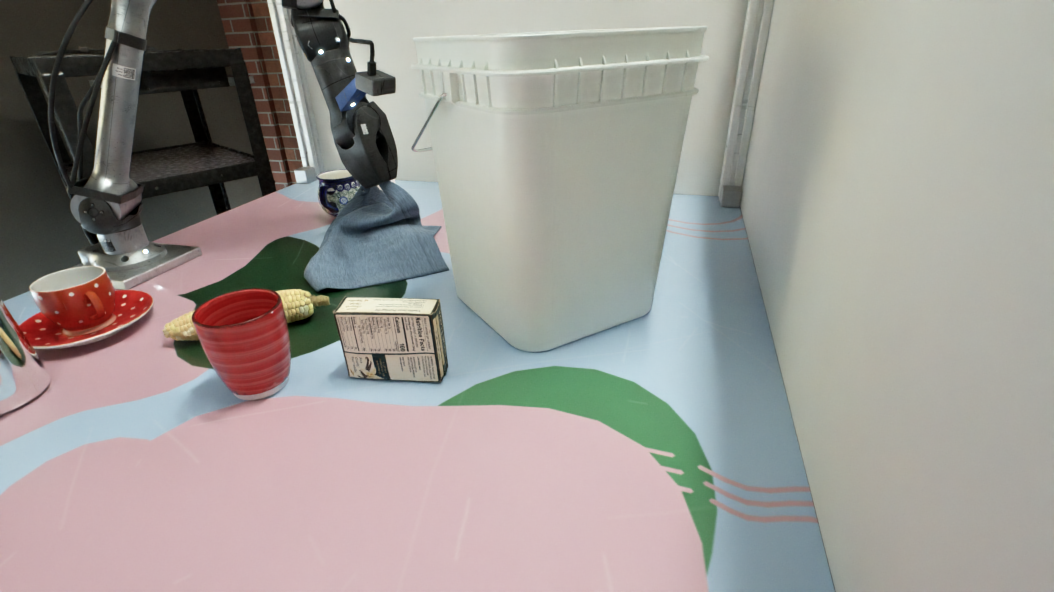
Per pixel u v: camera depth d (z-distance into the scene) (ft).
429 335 1.763
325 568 1.229
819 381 1.405
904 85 1.078
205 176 5.990
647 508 1.347
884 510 0.950
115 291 2.498
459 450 1.559
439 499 1.398
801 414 1.536
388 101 4.193
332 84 2.683
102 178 2.640
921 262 0.919
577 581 1.176
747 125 3.355
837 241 1.391
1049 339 0.598
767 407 1.679
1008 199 0.700
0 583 1.226
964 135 0.827
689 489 1.396
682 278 2.551
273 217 3.678
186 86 5.738
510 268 1.848
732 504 1.348
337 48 2.705
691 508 1.341
